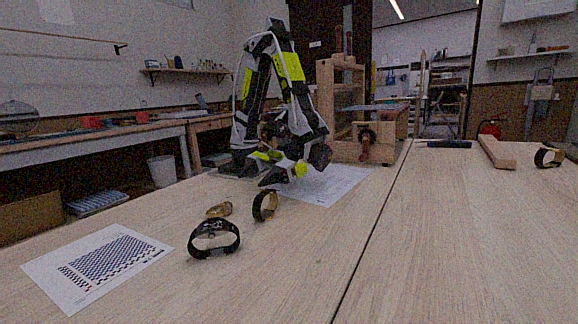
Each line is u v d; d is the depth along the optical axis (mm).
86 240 459
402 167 736
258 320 270
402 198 534
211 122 2477
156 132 1993
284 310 280
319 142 621
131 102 2452
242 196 610
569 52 1877
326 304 283
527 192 519
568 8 1766
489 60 2082
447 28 7822
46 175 1952
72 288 338
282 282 321
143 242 438
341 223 453
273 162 596
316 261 356
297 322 264
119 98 2357
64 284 347
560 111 1993
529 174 613
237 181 722
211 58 3263
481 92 2226
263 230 449
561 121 2005
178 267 366
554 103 1999
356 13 2557
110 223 520
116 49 2299
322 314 271
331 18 2702
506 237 378
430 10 7268
